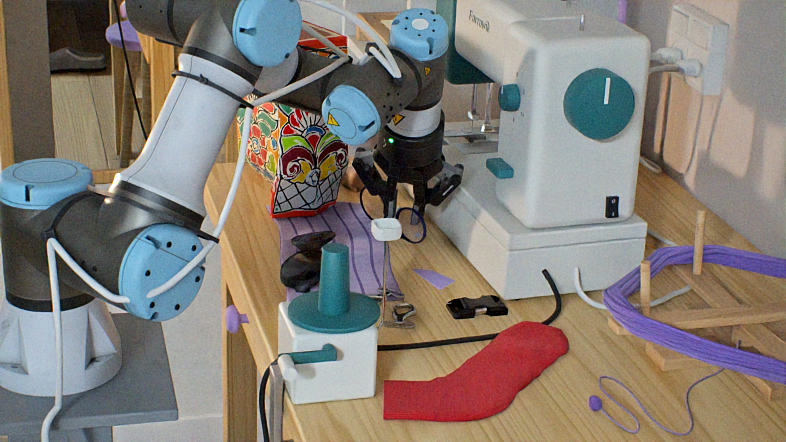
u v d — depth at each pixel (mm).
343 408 1342
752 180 1761
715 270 1676
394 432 1304
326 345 1320
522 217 1544
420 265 1660
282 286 1592
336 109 1441
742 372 1342
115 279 1230
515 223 1566
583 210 1549
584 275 1582
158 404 1341
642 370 1435
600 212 1557
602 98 1467
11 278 1334
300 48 1504
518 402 1364
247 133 1292
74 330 1345
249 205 1818
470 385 1377
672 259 1566
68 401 1340
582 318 1542
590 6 2055
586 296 1564
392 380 1381
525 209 1537
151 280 1229
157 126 1275
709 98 1857
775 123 1698
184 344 2574
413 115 1544
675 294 1600
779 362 1323
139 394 1357
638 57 1498
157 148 1264
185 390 2610
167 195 1244
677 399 1381
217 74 1266
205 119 1267
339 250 1328
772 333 1431
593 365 1441
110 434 1394
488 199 1632
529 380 1395
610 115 1477
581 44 1476
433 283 1610
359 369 1344
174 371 2590
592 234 1565
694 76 1828
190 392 2615
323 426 1309
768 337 1423
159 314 1249
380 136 1595
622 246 1583
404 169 1640
